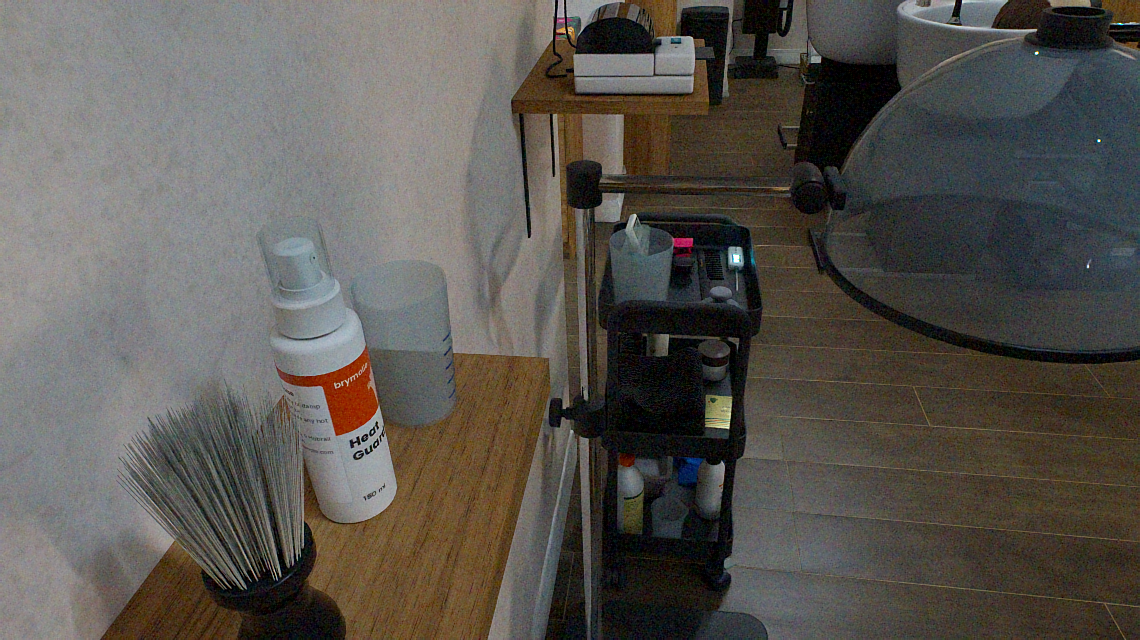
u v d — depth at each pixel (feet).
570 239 10.110
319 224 1.733
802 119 11.963
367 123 1.979
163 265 1.211
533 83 3.918
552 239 5.197
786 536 6.083
